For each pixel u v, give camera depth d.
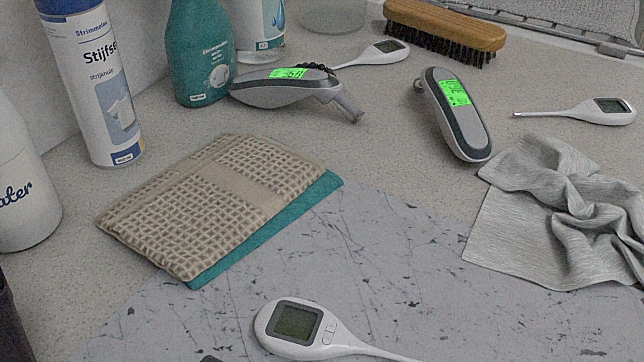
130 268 0.425
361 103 0.608
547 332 0.375
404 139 0.556
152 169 0.519
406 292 0.403
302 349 0.351
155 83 0.643
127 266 0.426
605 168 0.519
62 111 0.547
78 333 0.378
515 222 0.461
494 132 0.565
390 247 0.438
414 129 0.569
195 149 0.543
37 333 0.378
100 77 0.456
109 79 0.463
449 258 0.429
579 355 0.361
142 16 0.597
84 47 0.434
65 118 0.553
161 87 0.636
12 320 0.306
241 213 0.441
